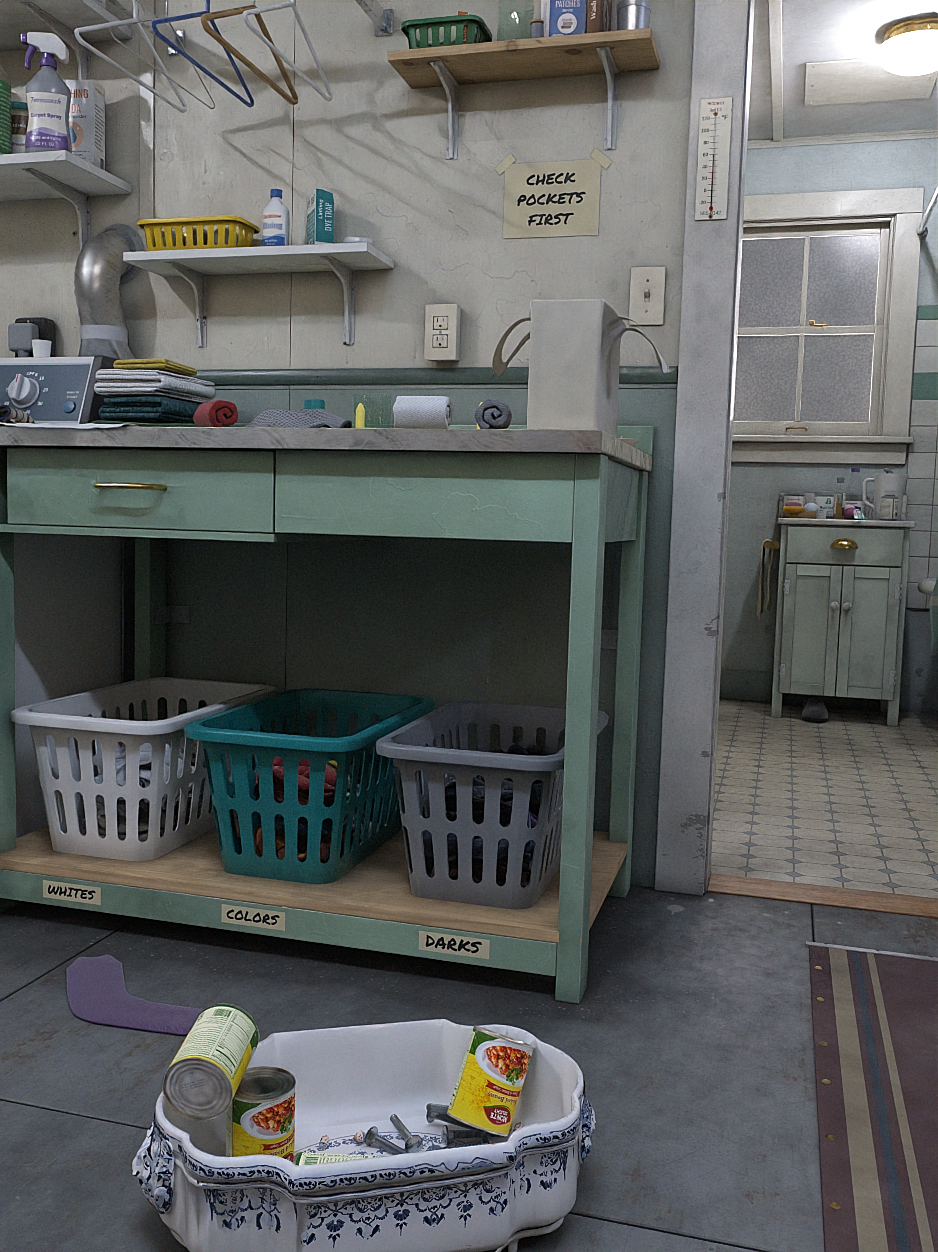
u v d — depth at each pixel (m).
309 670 2.531
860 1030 1.702
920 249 4.579
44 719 2.022
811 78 4.020
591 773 1.765
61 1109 1.422
